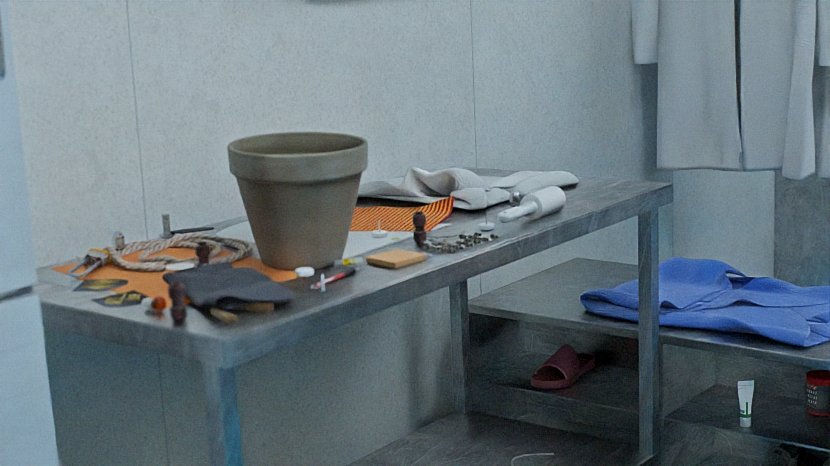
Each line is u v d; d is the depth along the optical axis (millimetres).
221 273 2159
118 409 2589
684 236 4531
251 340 1895
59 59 2396
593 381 3443
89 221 2488
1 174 1783
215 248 2395
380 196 2848
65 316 2083
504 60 3547
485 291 3583
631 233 4220
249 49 2781
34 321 1850
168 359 2683
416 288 2198
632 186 2898
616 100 4058
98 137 2485
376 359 3230
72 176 2446
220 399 1902
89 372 2523
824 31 3554
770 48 3690
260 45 2805
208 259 2231
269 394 2935
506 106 3576
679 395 3213
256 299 1984
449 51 3346
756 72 3708
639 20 3883
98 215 2504
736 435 3368
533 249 2479
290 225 2194
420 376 3383
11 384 1829
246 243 2439
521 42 3605
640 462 3001
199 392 2762
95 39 2456
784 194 5116
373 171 3150
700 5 3787
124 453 2612
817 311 3221
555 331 3663
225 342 1854
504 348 3654
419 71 3255
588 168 3961
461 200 2723
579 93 3877
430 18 3269
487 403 3613
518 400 3739
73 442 2507
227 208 2775
